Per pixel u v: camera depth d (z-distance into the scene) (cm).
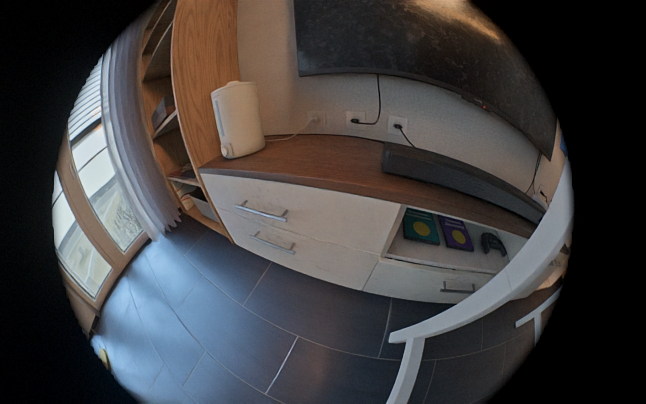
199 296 54.0
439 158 22.9
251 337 42.4
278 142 57.7
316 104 56.6
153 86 39.2
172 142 79.2
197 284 59.3
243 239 65.2
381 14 15.7
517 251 16.7
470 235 35.9
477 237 34.2
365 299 54.5
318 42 32.2
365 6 14.7
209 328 42.0
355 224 33.0
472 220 18.9
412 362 18.2
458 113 32.1
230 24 26.3
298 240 45.9
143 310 34.9
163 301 45.5
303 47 35.0
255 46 41.7
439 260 32.1
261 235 54.3
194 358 27.6
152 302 42.1
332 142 51.6
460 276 28.1
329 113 57.5
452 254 32.3
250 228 54.7
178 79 26.5
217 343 37.3
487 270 23.4
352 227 33.9
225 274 66.2
